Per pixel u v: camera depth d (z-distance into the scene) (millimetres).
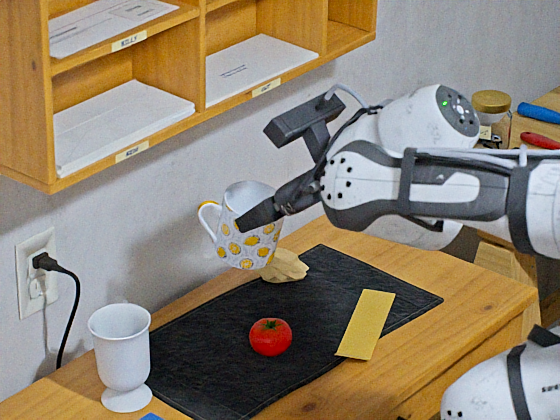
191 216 2424
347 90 1938
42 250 2177
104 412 2149
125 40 1972
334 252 2527
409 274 2480
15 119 1944
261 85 2220
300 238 2574
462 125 1819
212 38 2302
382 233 1797
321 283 2444
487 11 2927
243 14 2341
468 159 1673
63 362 2295
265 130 1935
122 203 2288
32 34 1868
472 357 2380
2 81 1934
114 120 2073
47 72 1884
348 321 2350
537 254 1677
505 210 1642
